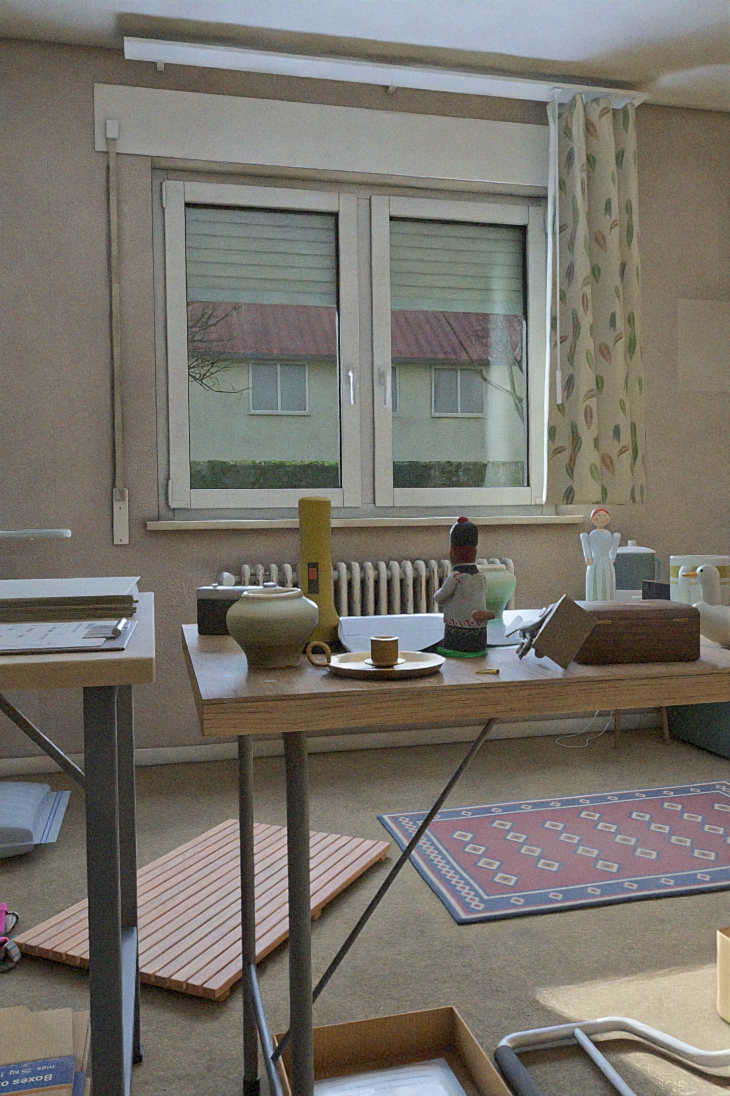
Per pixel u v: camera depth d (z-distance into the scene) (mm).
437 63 3327
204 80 3263
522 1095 1338
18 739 3168
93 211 3185
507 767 3172
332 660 946
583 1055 1472
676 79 3476
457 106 3488
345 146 3380
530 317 3663
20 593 1163
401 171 3433
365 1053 1450
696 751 3351
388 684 860
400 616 1426
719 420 3788
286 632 937
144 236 3227
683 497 3757
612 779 3010
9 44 3108
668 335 3723
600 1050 1485
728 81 3498
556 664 962
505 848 2380
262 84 3312
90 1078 1429
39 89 3134
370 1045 1452
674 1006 1615
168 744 3289
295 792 854
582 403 3366
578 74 3425
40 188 3142
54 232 3156
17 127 3120
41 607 1104
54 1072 1313
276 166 3331
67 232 3166
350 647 1042
